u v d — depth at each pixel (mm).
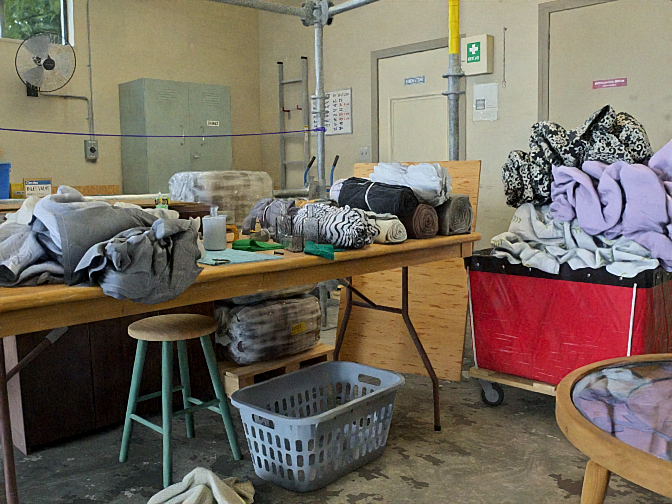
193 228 1451
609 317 2228
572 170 2328
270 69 6673
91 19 5460
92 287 1296
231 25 6506
